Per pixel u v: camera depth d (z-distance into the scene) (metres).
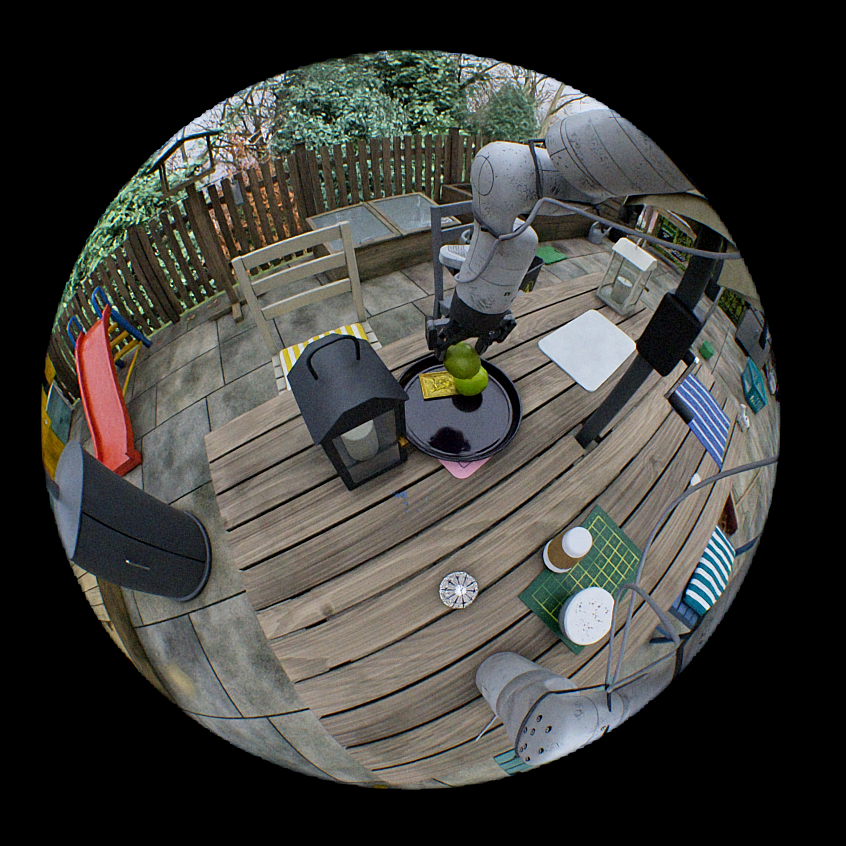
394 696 0.341
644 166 0.073
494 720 0.302
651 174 0.075
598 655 0.345
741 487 1.123
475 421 0.605
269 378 1.655
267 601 0.424
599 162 0.099
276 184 3.308
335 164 1.814
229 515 0.507
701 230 0.168
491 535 0.489
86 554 0.403
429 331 0.404
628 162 0.081
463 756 0.254
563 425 0.601
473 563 0.465
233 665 0.834
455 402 0.630
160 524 0.840
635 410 0.618
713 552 0.583
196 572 0.983
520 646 0.380
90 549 0.429
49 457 0.932
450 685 0.350
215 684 0.750
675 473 0.522
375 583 0.450
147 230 2.733
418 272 2.198
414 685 0.354
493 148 0.159
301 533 0.494
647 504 0.493
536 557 0.462
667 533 0.452
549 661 0.357
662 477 0.521
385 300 2.002
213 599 0.999
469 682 0.351
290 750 0.582
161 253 1.539
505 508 0.514
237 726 0.609
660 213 2.301
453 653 0.383
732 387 1.612
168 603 0.944
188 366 1.757
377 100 2.920
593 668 0.332
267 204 3.309
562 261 2.398
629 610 0.155
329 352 0.392
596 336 0.749
